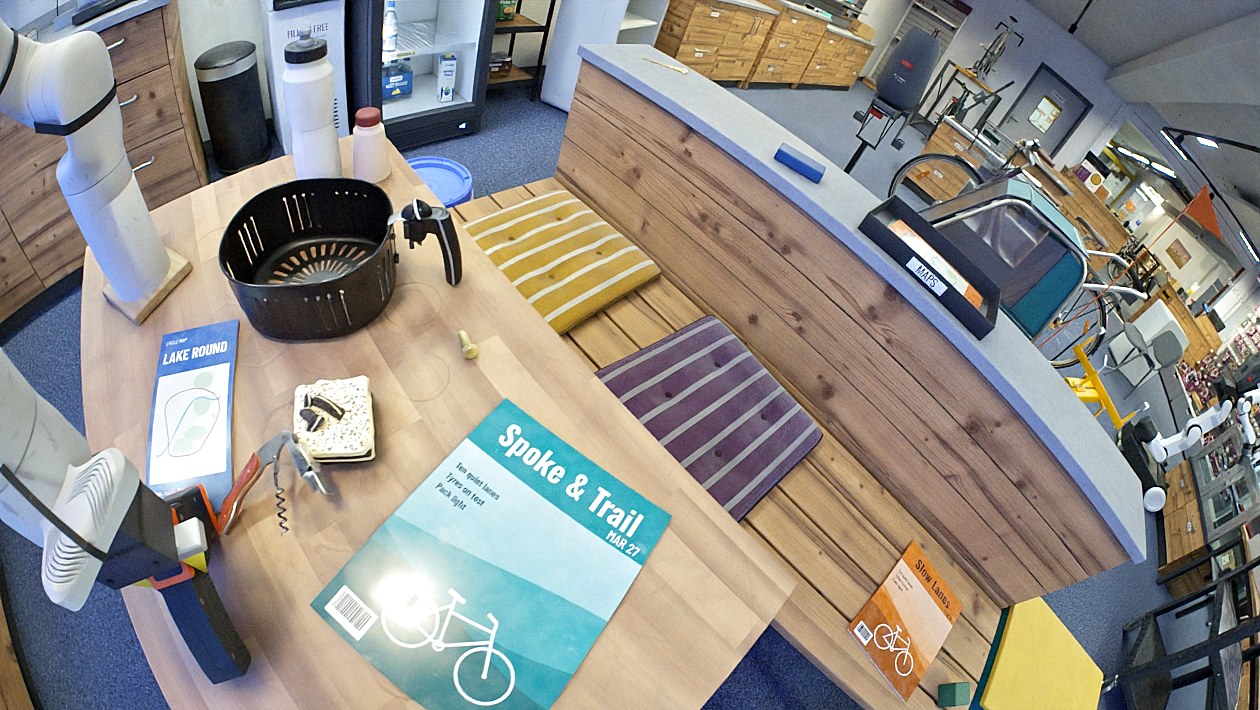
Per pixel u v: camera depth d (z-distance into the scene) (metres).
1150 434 2.183
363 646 0.279
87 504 0.099
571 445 0.461
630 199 1.082
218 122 1.205
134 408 0.293
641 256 1.062
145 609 0.202
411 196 0.607
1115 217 4.406
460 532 0.368
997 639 0.794
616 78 0.936
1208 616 1.664
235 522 0.293
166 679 0.178
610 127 1.017
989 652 0.781
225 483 0.303
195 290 0.398
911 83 2.224
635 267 1.029
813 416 0.993
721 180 0.888
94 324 0.306
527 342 0.521
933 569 0.819
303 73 0.414
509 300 0.549
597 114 1.026
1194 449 3.001
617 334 0.954
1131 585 1.591
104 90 0.191
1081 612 1.382
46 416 0.094
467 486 0.396
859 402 0.892
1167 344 2.736
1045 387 0.686
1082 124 4.663
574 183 1.194
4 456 0.059
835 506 0.856
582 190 1.185
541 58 2.213
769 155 0.827
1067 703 0.665
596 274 0.969
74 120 0.163
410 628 0.303
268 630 0.254
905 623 0.725
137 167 0.837
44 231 0.605
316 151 0.503
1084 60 4.159
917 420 0.812
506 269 0.903
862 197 0.863
